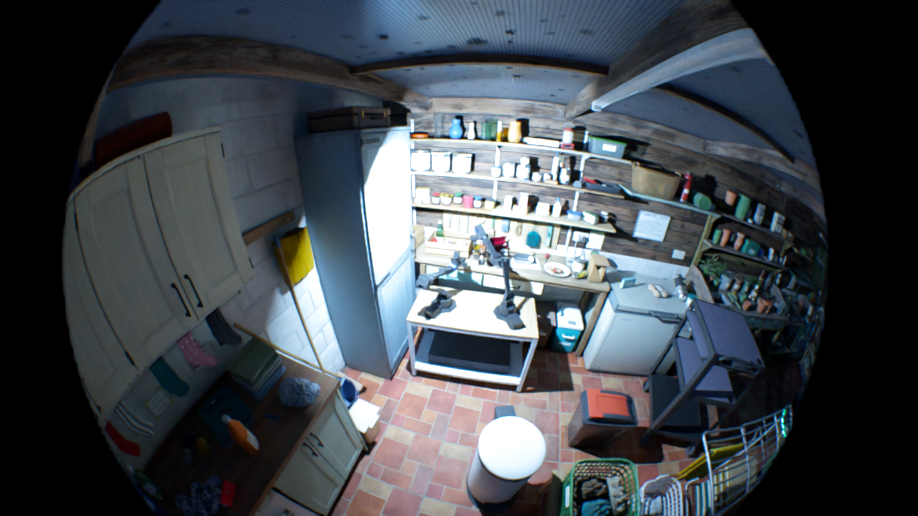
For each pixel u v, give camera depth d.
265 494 0.644
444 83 1.553
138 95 0.401
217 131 0.656
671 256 2.109
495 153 2.222
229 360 1.093
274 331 1.444
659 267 2.200
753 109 0.460
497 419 1.237
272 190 1.299
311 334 1.809
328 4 0.462
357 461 1.533
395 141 1.629
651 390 1.745
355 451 1.444
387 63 1.023
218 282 0.785
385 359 2.068
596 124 1.821
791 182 0.927
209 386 0.945
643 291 1.968
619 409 1.379
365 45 0.820
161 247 0.537
